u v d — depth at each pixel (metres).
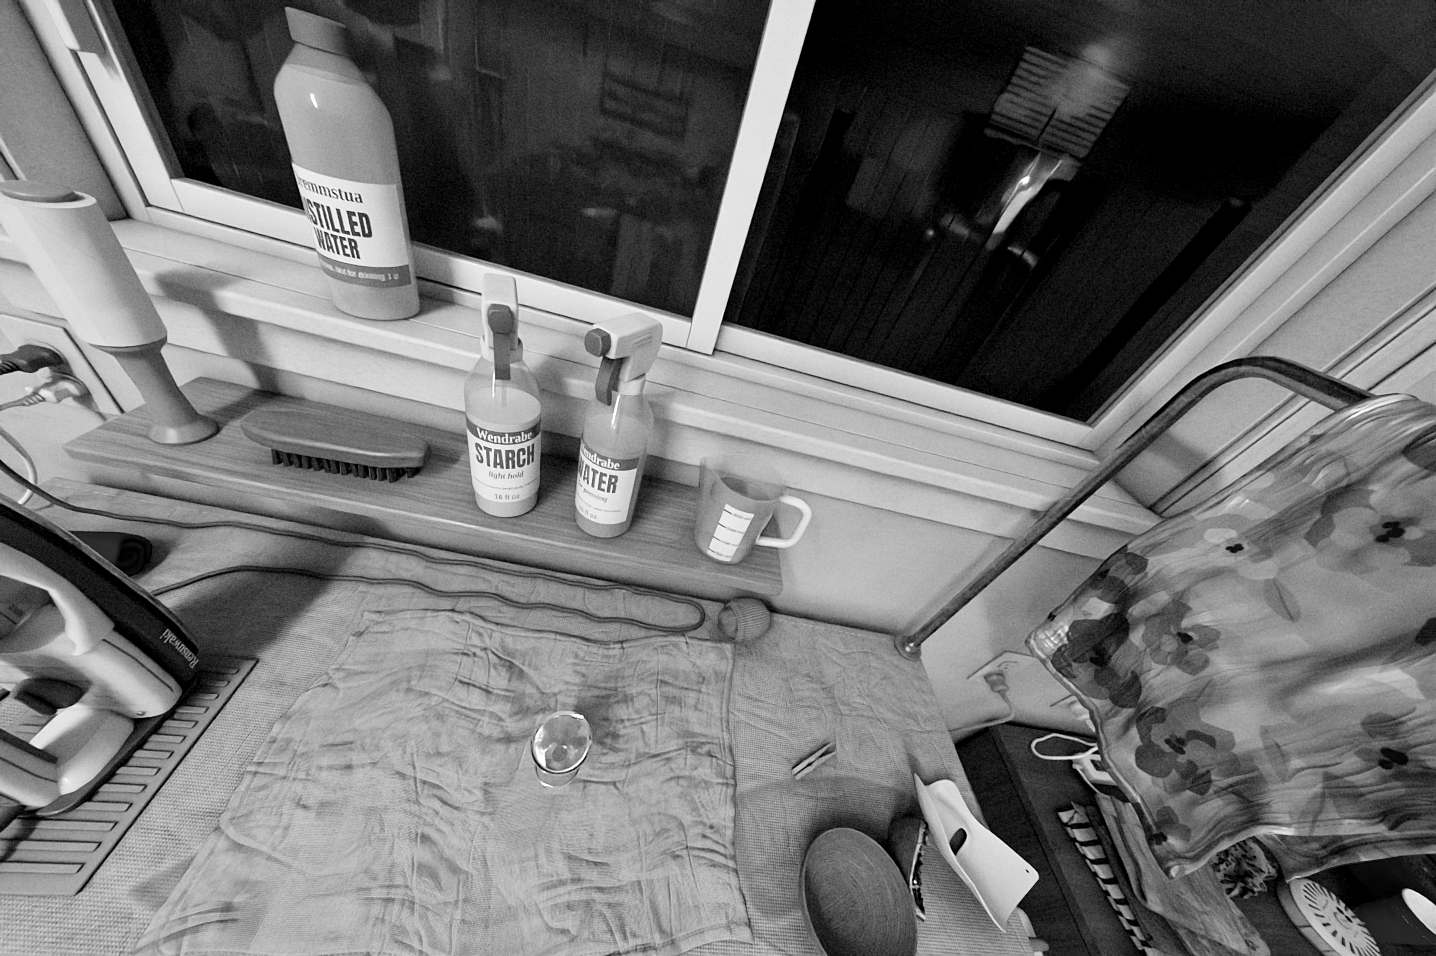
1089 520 0.560
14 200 0.302
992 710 1.004
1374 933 0.837
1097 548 0.630
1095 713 0.442
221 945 0.346
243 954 0.347
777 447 0.508
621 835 0.462
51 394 0.502
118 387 0.533
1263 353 0.508
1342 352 0.449
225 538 0.590
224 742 0.438
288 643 0.517
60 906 0.342
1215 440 0.534
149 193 0.461
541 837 0.445
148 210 0.468
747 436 0.497
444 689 0.520
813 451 0.507
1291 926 0.829
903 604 0.755
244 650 0.500
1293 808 0.307
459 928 0.384
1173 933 0.733
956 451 0.570
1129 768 0.398
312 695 0.482
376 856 0.404
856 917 0.456
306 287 0.458
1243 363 0.390
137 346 0.376
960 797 0.562
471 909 0.395
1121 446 0.475
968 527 0.613
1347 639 0.304
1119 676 0.423
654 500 0.555
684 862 0.459
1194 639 0.374
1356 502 0.305
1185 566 0.392
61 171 0.415
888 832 0.527
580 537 0.480
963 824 0.539
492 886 0.410
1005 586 0.713
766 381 0.569
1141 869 0.754
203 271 0.431
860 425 0.554
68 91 0.407
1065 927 0.788
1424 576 0.279
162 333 0.389
